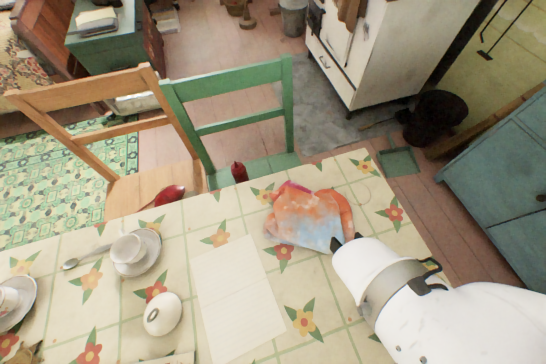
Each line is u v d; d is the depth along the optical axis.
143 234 0.506
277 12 2.401
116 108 1.643
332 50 1.512
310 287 0.456
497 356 0.129
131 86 0.681
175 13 2.481
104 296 0.457
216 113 1.727
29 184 1.450
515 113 0.897
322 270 0.471
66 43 1.354
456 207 1.314
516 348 0.132
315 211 0.509
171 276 0.472
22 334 0.428
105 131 0.763
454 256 1.183
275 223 0.509
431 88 1.625
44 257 0.497
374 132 1.598
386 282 0.185
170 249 0.500
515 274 1.134
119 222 0.533
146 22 1.772
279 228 0.488
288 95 0.756
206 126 0.763
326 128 1.626
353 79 1.390
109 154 1.553
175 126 0.825
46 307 0.449
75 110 1.778
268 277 0.467
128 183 0.928
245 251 0.493
